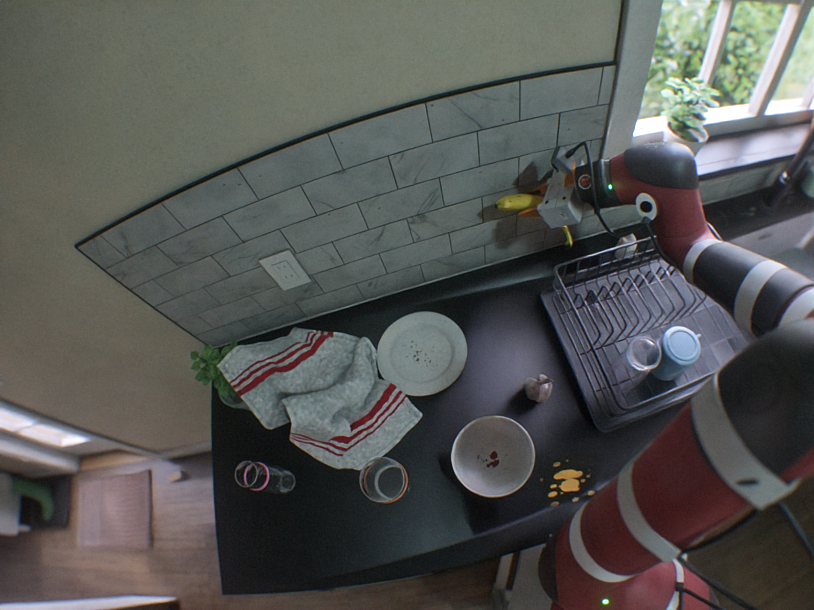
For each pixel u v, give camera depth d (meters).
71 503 1.763
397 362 0.826
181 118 0.450
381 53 0.446
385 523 0.667
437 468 0.702
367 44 0.431
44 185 0.448
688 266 0.462
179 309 0.792
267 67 0.426
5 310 0.631
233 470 0.778
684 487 0.225
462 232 0.790
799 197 0.800
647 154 0.461
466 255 0.861
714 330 0.696
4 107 0.325
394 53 0.450
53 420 1.156
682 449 0.237
